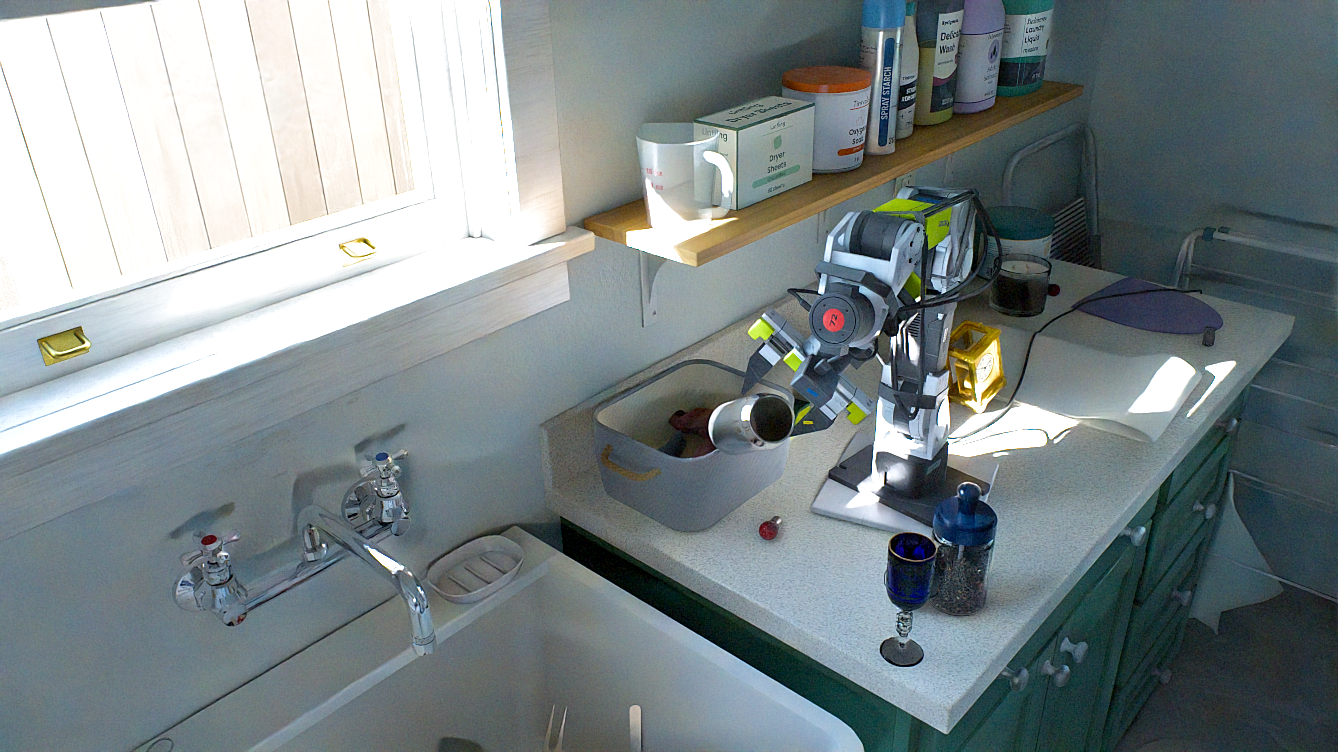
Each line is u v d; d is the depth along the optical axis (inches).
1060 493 55.38
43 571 38.24
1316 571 101.11
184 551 42.25
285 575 42.95
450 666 53.32
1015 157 87.97
